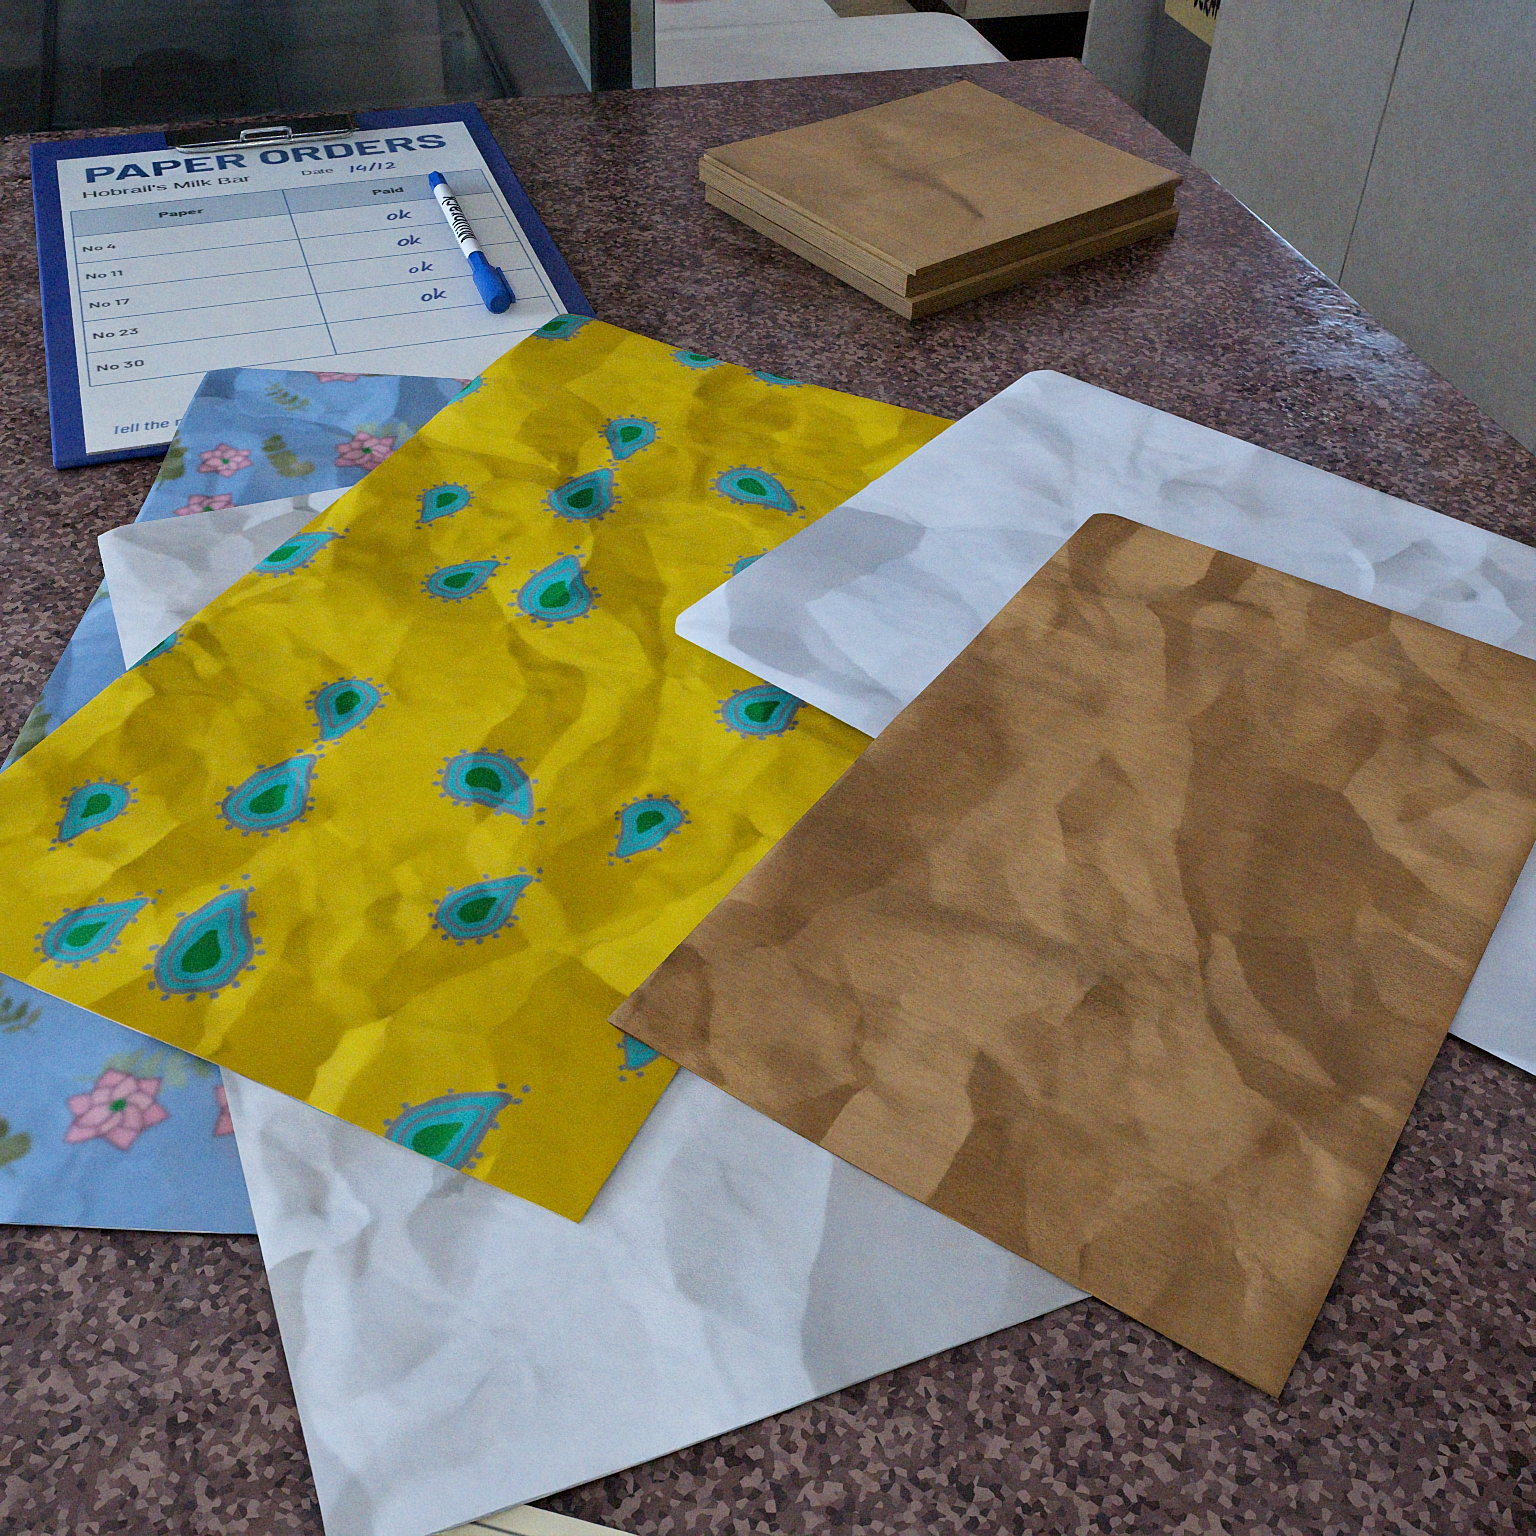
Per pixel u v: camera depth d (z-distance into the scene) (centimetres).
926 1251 43.0
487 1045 47.1
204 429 69.9
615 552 64.9
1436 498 70.0
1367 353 79.2
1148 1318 41.7
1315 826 54.8
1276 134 271.8
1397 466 71.8
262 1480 38.3
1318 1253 43.1
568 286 81.0
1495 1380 40.9
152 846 52.5
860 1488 38.5
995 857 53.3
